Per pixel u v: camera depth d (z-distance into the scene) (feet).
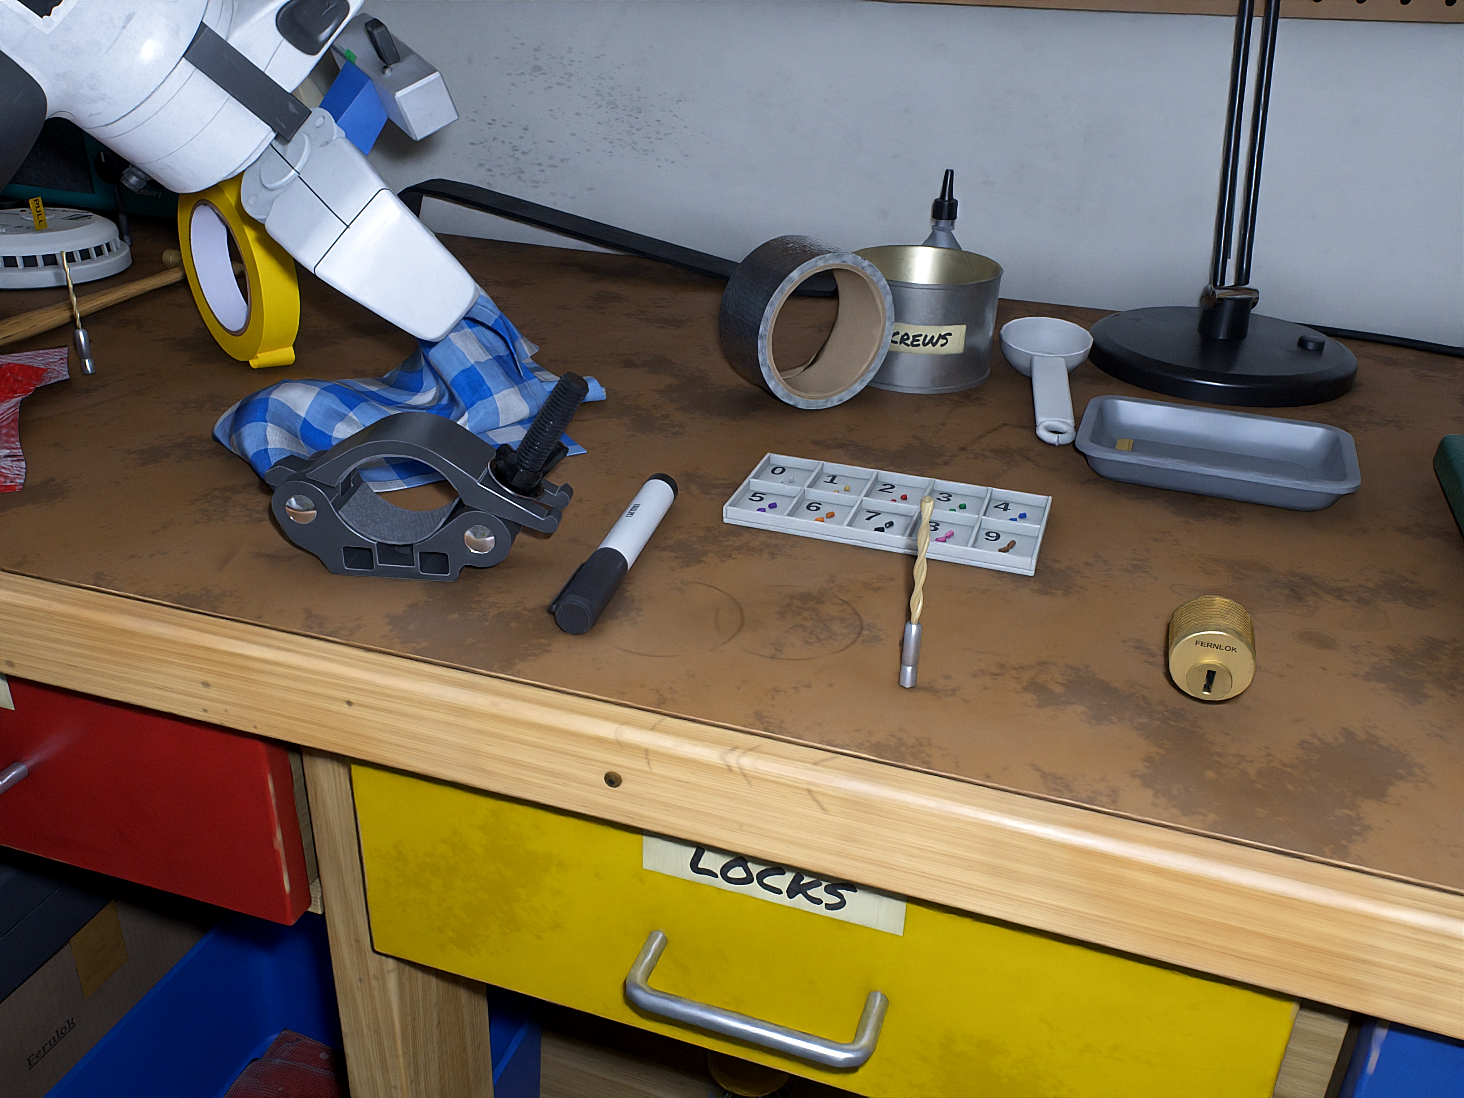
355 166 1.832
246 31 1.734
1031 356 2.609
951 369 2.563
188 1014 3.518
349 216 1.803
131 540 1.881
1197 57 2.882
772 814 1.458
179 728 1.893
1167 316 2.894
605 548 1.779
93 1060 3.200
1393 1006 1.299
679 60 3.261
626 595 1.775
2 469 2.051
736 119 3.277
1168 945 1.357
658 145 3.374
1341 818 1.380
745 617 1.730
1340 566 1.925
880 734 1.491
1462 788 1.437
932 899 1.436
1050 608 1.779
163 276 3.029
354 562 1.814
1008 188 3.131
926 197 3.204
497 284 3.213
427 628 1.678
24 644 1.759
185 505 1.994
